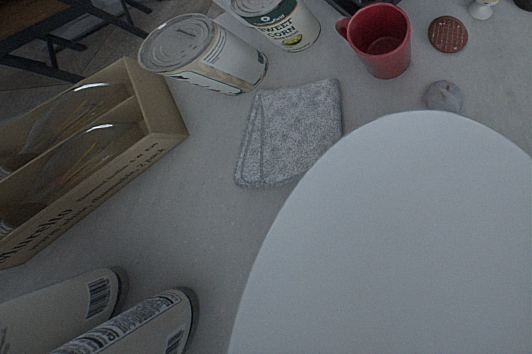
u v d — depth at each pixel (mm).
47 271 227
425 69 337
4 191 237
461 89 320
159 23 1495
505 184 183
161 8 1564
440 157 196
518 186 180
